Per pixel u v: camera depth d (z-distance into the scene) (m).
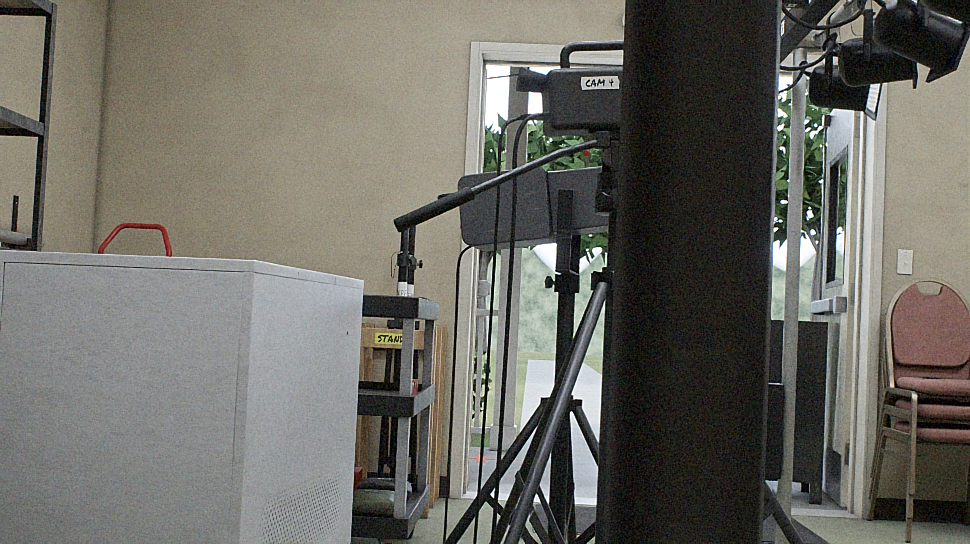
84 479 2.583
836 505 5.804
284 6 5.604
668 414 0.194
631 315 0.200
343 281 3.279
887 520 5.375
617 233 0.208
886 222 5.444
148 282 2.584
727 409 0.193
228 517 2.532
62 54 5.125
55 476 2.594
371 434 5.497
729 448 0.194
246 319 2.547
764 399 0.201
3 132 3.814
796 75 4.024
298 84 5.585
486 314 7.766
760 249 0.198
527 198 3.206
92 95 5.494
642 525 0.196
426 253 5.524
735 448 0.194
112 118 5.614
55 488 2.592
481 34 5.560
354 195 5.550
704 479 0.193
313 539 3.084
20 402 2.614
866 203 5.534
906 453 5.394
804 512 5.490
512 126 7.779
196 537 2.540
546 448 1.859
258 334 2.592
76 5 5.252
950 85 5.460
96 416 2.586
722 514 0.193
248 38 5.604
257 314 2.581
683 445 0.193
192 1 5.624
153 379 2.571
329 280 3.138
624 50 0.209
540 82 2.049
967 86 5.457
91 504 2.578
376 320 5.520
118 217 5.591
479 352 7.776
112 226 5.591
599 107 2.034
